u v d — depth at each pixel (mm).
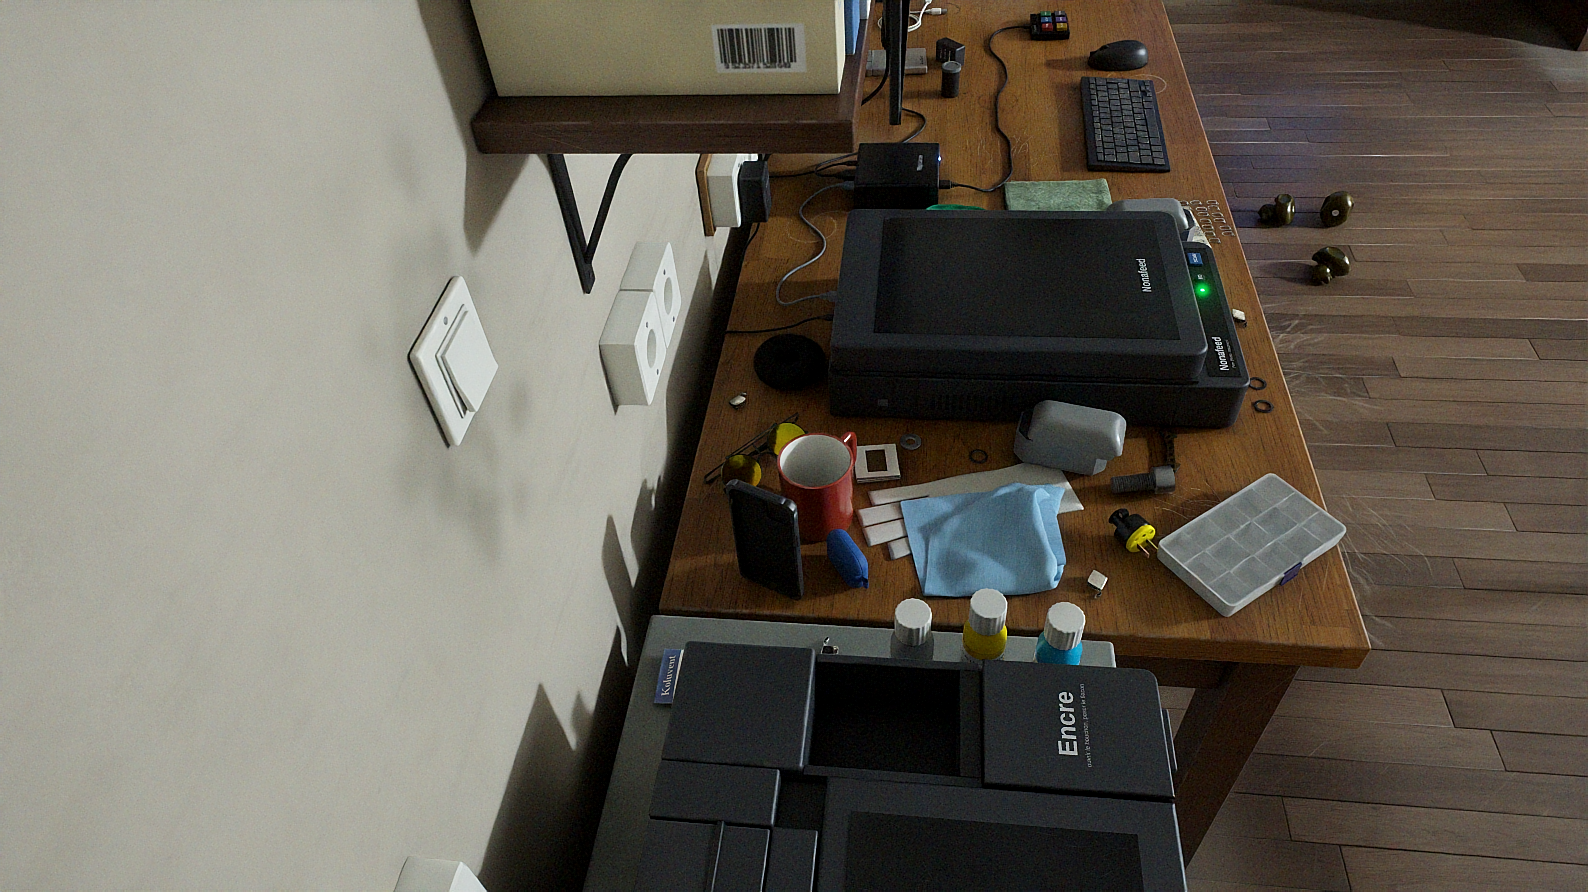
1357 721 1708
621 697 1069
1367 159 2869
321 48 505
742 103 660
